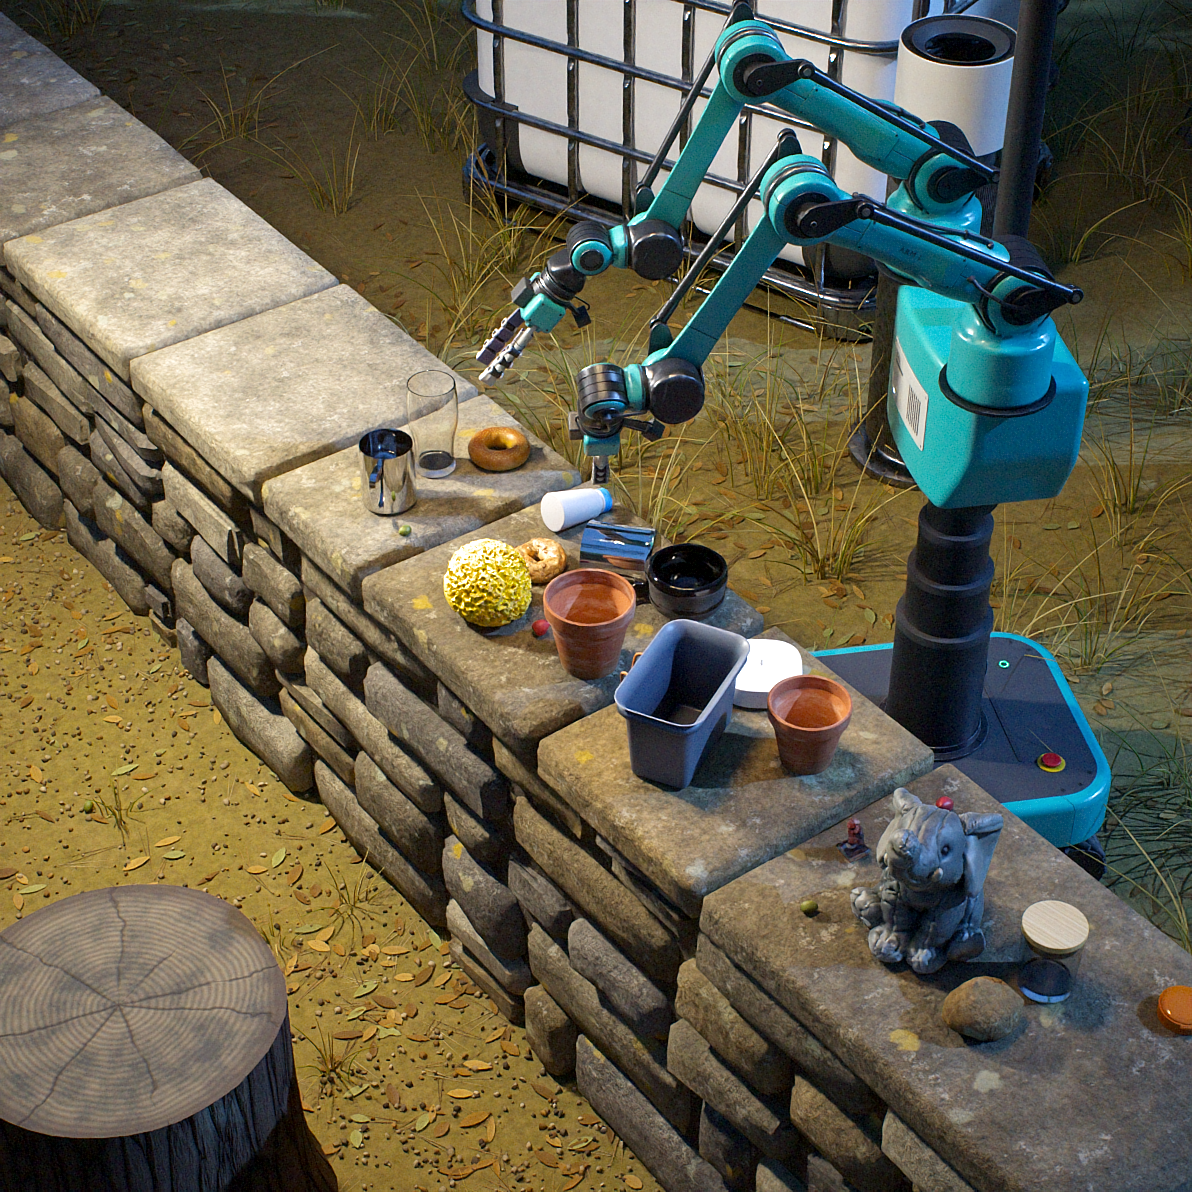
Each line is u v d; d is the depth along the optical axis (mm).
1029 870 3091
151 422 4148
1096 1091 2800
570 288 3592
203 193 4533
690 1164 3474
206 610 4247
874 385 4977
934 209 3556
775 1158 3213
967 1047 2852
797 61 3360
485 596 3429
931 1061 2835
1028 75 3271
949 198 3530
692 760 3188
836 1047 2913
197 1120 3119
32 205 4493
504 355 3648
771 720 3190
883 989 2926
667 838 3136
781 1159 3214
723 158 5403
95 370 4303
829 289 5420
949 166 3504
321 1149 3607
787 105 3443
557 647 3389
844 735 3301
